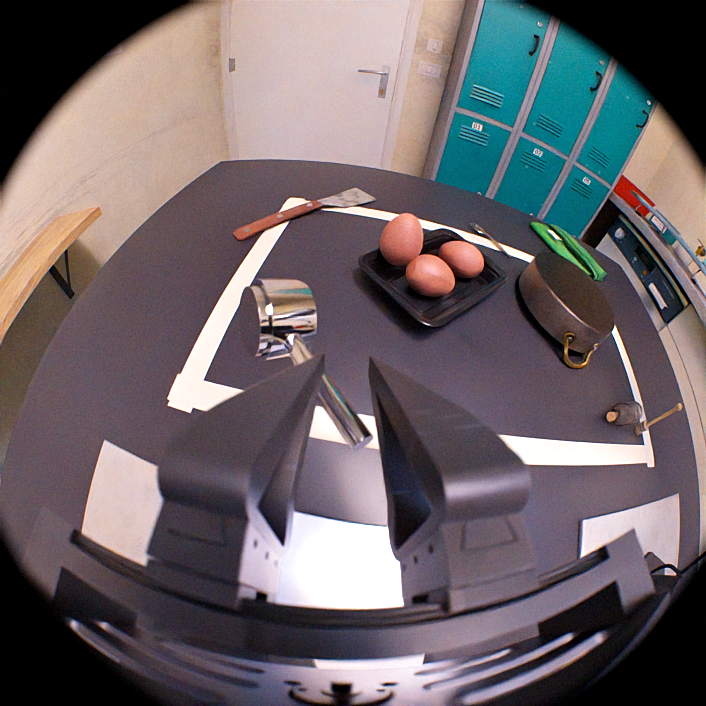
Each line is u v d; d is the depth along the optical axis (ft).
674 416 1.101
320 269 1.273
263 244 1.341
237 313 1.088
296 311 0.412
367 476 0.821
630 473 0.867
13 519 0.360
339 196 1.682
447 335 1.149
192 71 2.036
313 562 0.640
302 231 1.432
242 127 3.746
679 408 0.701
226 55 2.242
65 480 0.589
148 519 0.608
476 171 2.910
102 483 0.620
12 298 0.797
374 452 0.864
